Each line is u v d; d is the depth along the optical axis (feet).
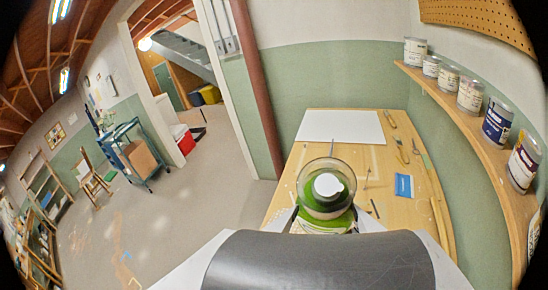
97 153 10.107
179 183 6.277
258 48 3.069
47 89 3.921
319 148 2.349
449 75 0.871
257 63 2.971
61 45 2.411
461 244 0.774
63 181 6.669
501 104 0.334
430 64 1.166
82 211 5.914
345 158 2.084
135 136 7.176
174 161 6.918
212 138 8.543
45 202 4.195
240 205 4.914
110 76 5.072
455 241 0.891
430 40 1.351
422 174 1.539
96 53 4.464
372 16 2.008
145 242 4.218
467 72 0.790
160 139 6.341
